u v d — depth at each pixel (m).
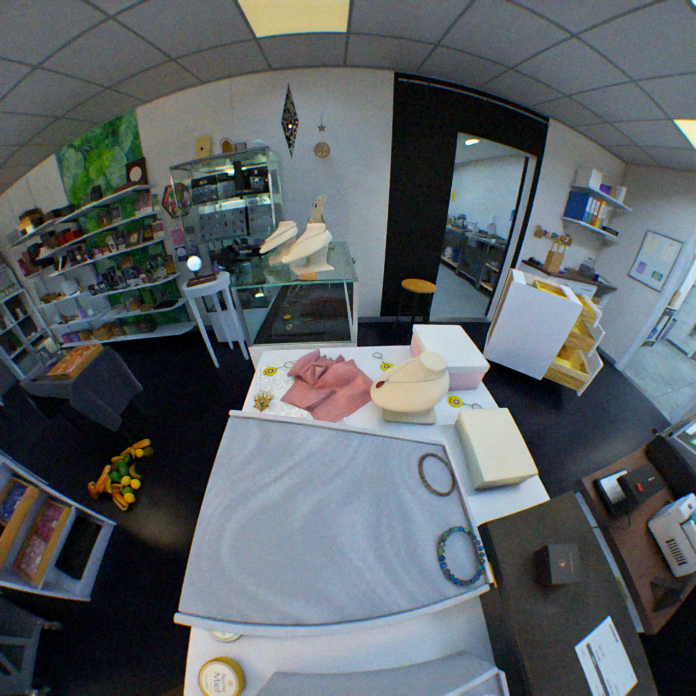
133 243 1.543
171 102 1.022
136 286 1.810
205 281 1.509
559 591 0.151
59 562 0.482
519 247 2.089
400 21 0.556
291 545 0.163
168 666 0.379
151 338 2.429
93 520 0.743
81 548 0.602
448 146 1.486
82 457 1.099
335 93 1.199
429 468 0.288
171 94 0.975
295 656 0.166
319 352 0.649
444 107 1.260
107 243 1.648
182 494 1.065
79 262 1.557
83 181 1.198
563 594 0.147
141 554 0.749
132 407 1.544
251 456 0.220
